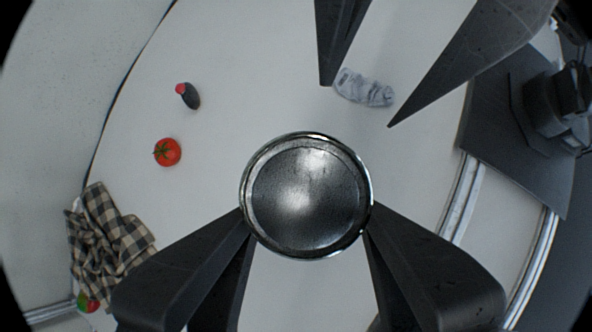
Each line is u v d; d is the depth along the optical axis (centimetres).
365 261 39.5
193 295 5.3
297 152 8.2
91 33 33.3
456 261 5.1
